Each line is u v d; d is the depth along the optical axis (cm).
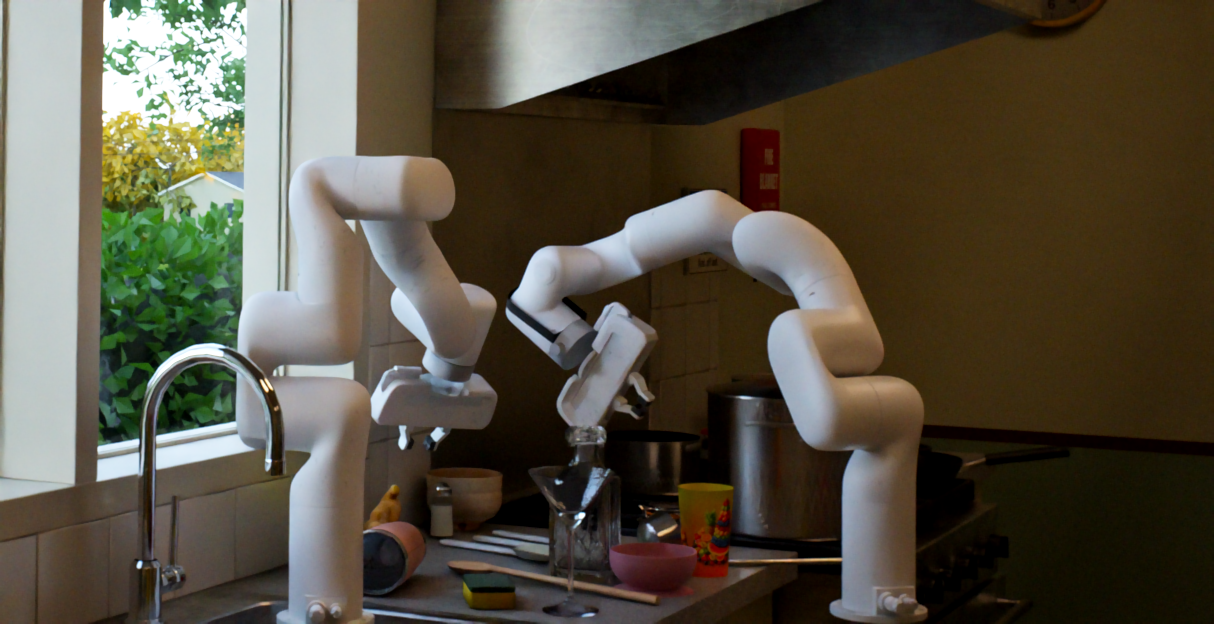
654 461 384.1
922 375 511.8
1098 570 491.2
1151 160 488.9
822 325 284.8
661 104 440.0
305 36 341.0
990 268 505.1
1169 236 486.5
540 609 285.3
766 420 337.7
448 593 295.7
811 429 279.0
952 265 509.4
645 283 445.6
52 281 273.4
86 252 273.0
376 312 340.7
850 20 428.6
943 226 510.7
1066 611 494.3
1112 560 489.9
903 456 280.7
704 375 475.8
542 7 351.7
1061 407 496.4
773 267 297.6
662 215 312.1
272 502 312.1
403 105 350.9
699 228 308.2
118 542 278.0
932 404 510.5
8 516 258.5
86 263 273.0
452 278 300.0
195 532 294.1
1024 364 500.7
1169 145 487.2
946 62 511.7
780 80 435.0
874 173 519.0
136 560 273.2
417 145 355.2
